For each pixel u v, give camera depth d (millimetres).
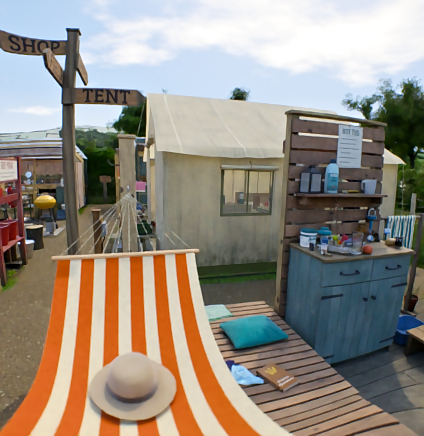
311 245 1967
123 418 808
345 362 2096
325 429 1067
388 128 24919
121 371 911
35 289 3289
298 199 2149
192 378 1019
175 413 865
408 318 2487
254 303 2400
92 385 943
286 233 2174
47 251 4880
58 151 7700
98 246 3226
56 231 6465
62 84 1739
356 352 2037
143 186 8531
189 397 931
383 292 1998
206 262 3847
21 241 4057
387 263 1957
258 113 5005
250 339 1776
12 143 7361
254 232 3968
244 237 3941
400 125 24752
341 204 2262
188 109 4693
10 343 2142
